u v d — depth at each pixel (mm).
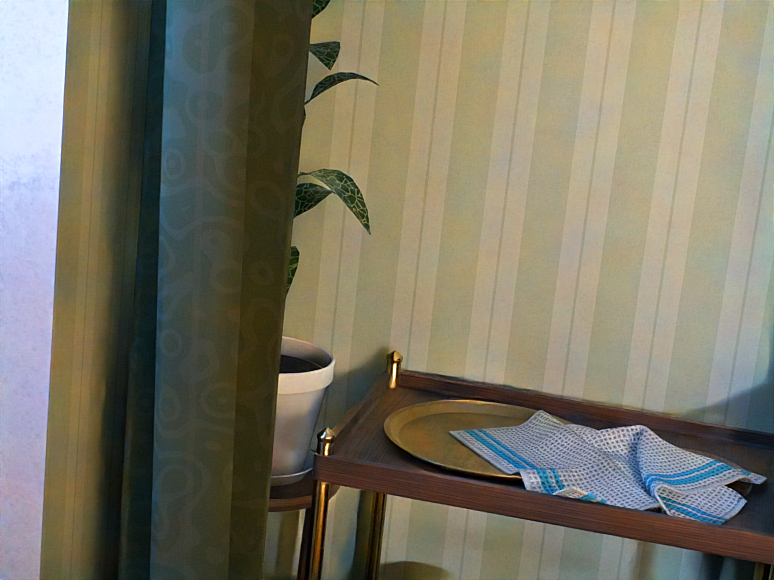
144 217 2153
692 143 2454
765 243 2461
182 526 2138
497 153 2528
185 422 2104
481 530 2673
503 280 2571
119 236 2291
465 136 2534
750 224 2460
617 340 2549
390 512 2704
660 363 2540
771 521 2159
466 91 2518
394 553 2719
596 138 2486
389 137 2563
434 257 2589
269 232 2133
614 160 2487
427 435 2348
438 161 2553
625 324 2540
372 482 2159
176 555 2149
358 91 2558
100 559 2415
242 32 1984
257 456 2210
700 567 2598
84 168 2131
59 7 2005
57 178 2057
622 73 2456
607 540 2625
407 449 2246
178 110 2015
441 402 2465
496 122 2517
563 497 2107
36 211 2072
